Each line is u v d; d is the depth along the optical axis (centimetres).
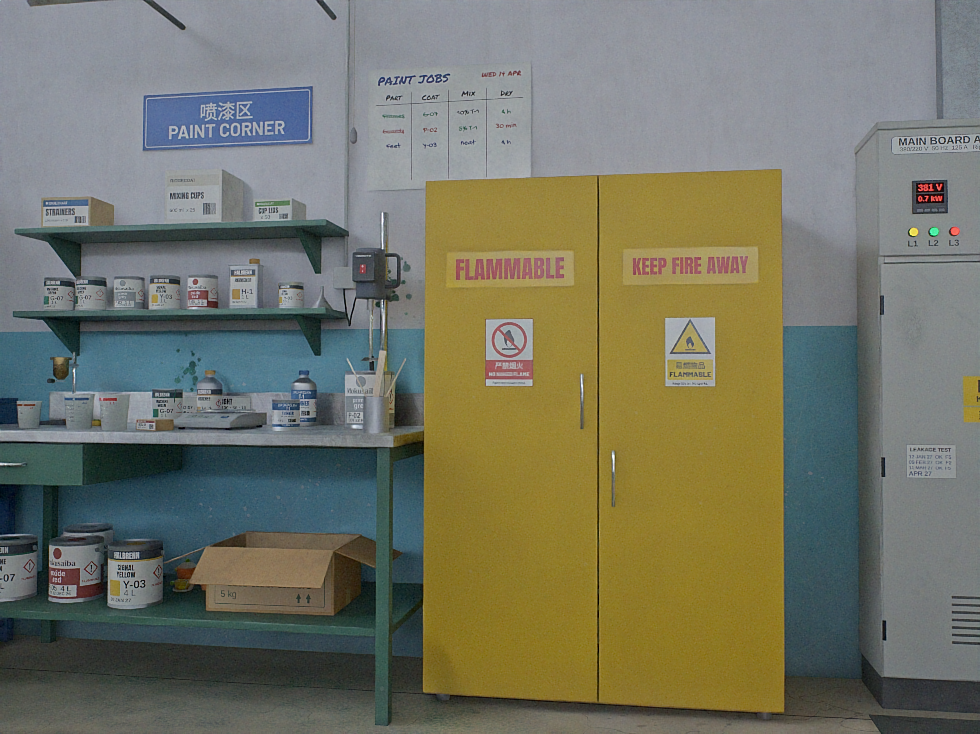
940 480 286.0
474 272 294.0
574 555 286.2
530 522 288.7
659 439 283.0
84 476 291.6
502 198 293.3
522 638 288.0
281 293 338.4
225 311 334.1
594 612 284.6
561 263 289.5
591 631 284.6
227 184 343.8
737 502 278.6
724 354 280.6
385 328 341.5
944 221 288.3
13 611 296.1
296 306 338.2
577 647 285.2
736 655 277.3
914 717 280.7
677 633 280.4
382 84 353.4
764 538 277.0
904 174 290.7
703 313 282.0
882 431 289.3
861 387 315.5
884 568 288.0
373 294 321.5
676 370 282.7
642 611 282.3
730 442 279.5
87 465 293.2
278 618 287.7
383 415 287.7
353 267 318.4
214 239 361.0
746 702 276.5
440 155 348.8
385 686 274.3
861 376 315.5
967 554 284.1
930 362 287.6
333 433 284.3
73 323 367.1
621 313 286.0
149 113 369.0
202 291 343.4
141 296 352.5
